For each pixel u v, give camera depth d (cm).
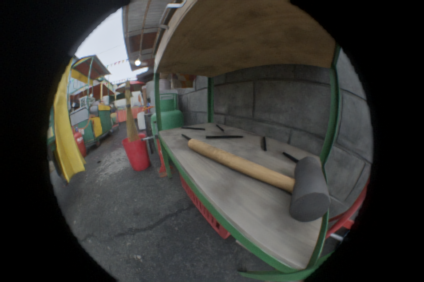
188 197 48.8
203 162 20.9
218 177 16.5
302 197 6.3
